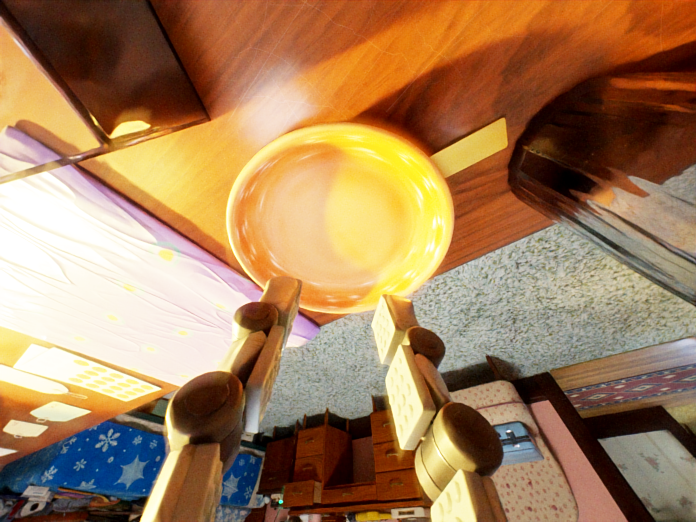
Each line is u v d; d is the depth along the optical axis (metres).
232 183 0.164
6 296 0.230
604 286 1.303
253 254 0.180
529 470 1.556
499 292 1.340
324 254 0.192
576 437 1.618
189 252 0.194
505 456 1.373
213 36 0.117
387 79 0.128
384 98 0.134
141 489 1.835
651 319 1.503
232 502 2.282
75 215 0.168
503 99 0.134
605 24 0.115
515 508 1.506
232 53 0.121
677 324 1.535
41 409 0.426
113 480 1.737
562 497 1.428
